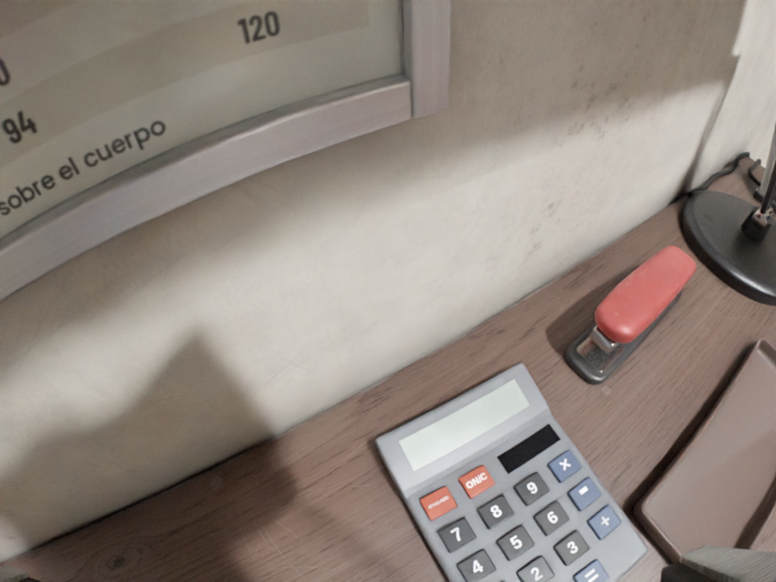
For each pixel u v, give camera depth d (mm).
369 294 216
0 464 140
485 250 250
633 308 240
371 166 160
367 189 167
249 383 211
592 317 308
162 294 144
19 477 153
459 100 159
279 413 249
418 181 179
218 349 181
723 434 230
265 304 179
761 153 602
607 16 164
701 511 199
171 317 154
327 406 276
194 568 200
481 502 214
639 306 241
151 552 204
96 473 188
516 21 143
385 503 228
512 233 254
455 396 273
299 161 141
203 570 199
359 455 249
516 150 201
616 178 286
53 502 181
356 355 251
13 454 142
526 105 181
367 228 183
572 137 219
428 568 202
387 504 228
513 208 235
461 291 268
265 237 155
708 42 229
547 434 237
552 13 148
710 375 265
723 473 212
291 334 203
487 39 144
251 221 146
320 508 227
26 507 169
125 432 181
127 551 202
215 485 235
